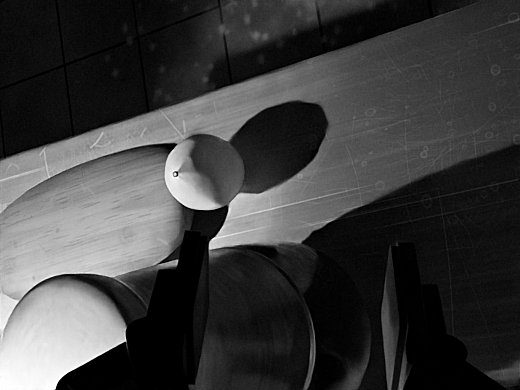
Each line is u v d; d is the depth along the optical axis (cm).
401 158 55.2
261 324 43.0
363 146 56.6
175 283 23.7
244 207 60.9
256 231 60.3
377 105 56.3
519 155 51.5
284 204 59.3
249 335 42.0
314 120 58.6
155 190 61.7
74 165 69.3
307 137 58.8
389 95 56.0
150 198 61.7
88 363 22.2
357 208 56.5
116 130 67.3
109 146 67.6
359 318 50.8
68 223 65.2
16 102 187.5
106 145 67.7
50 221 66.4
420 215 54.3
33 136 184.2
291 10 154.5
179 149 57.0
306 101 59.0
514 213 51.4
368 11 146.8
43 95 183.6
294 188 59.0
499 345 51.3
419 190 54.5
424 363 21.6
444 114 54.0
